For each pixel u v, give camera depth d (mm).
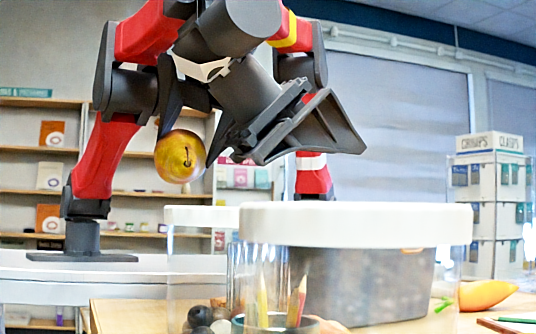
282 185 4658
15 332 3761
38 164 4144
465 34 5333
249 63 526
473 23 5179
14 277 760
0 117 4086
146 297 817
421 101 5157
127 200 4306
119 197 4291
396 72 5103
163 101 694
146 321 631
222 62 514
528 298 741
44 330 3820
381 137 4999
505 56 5481
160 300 791
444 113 5226
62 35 4262
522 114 5552
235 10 451
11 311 4006
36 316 4055
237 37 461
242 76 521
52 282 779
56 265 850
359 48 4957
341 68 4942
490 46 5425
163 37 640
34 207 4114
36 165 4139
